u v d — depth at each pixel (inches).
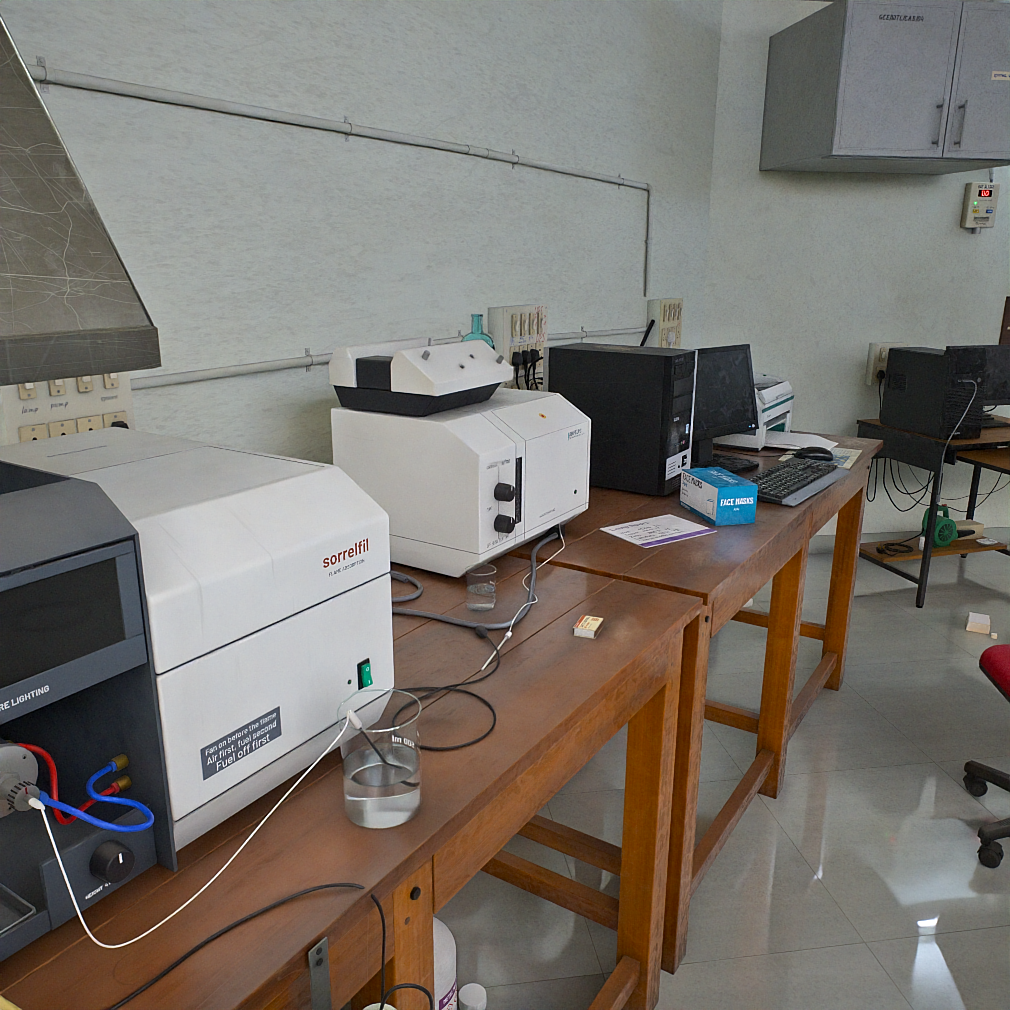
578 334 120.22
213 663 32.48
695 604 59.76
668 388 82.42
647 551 70.40
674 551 70.45
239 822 36.50
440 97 89.42
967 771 97.79
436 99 88.95
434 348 64.13
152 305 65.37
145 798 32.50
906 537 179.96
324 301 80.15
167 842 32.37
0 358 25.73
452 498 61.73
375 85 81.37
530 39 101.25
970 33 128.79
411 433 62.40
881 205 160.40
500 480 62.34
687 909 73.62
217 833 35.80
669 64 133.12
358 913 32.30
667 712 61.43
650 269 136.69
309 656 36.83
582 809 95.24
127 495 35.63
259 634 34.23
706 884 83.97
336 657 38.30
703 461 98.65
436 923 65.68
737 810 85.78
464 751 41.84
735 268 159.49
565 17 106.76
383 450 64.23
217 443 72.42
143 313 29.63
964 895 82.73
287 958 29.47
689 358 85.25
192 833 33.89
